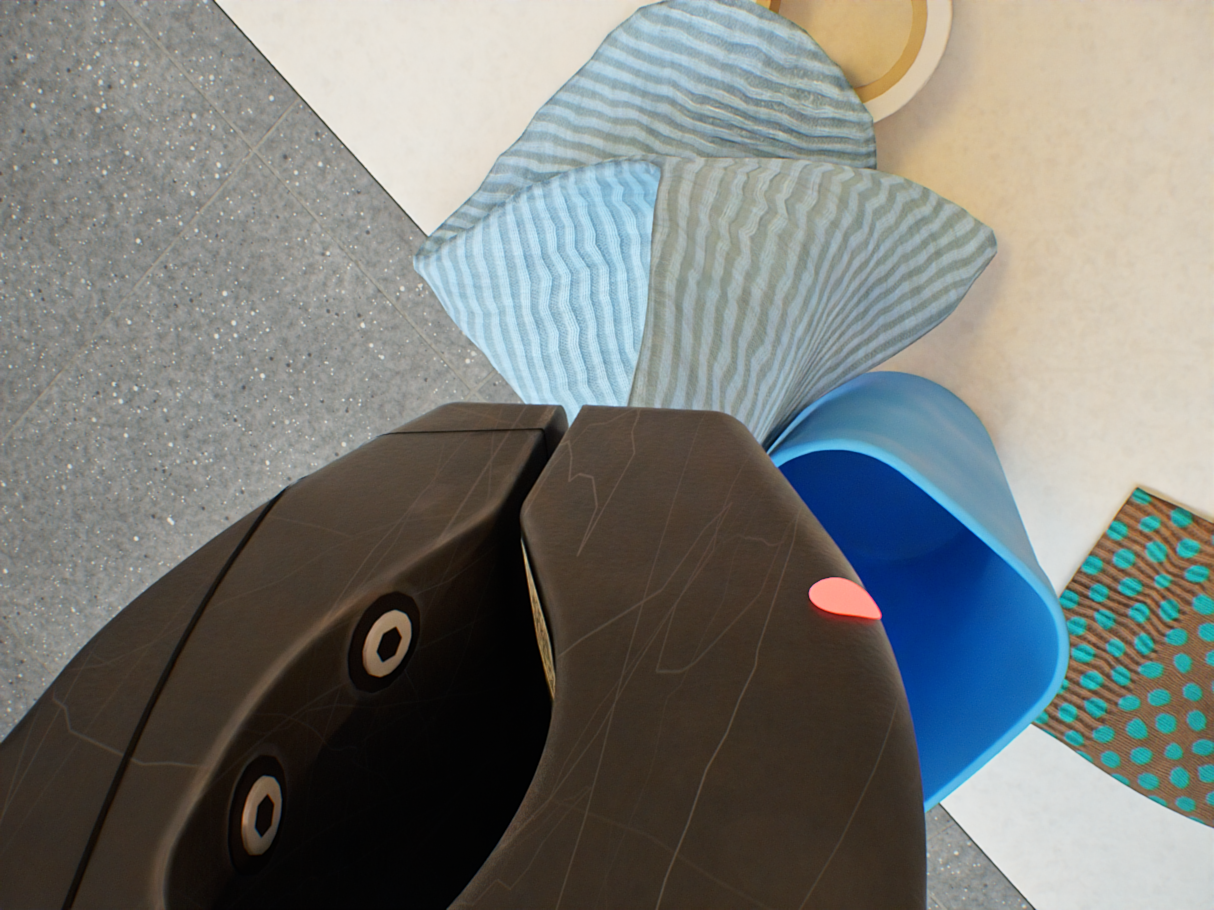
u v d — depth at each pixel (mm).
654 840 86
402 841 123
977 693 265
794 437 259
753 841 85
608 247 321
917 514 337
